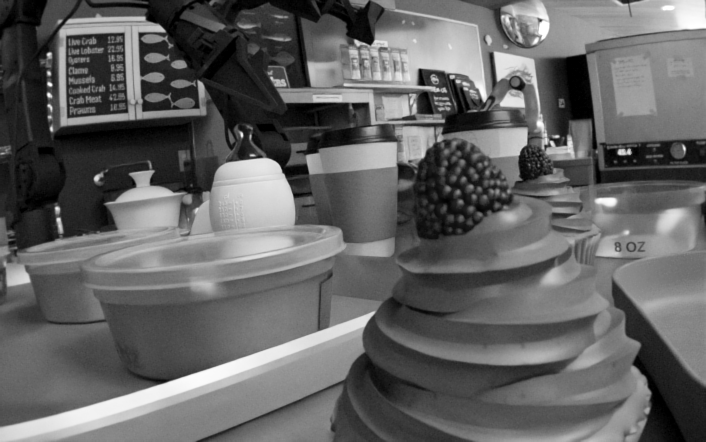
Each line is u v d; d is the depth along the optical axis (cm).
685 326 19.2
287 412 17.4
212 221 53.3
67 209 250.6
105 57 232.3
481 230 9.6
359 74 365.2
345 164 42.7
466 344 8.6
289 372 17.1
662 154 212.1
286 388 17.4
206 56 52.2
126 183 272.4
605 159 234.0
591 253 29.1
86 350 24.5
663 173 213.8
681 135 204.0
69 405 17.4
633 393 9.0
